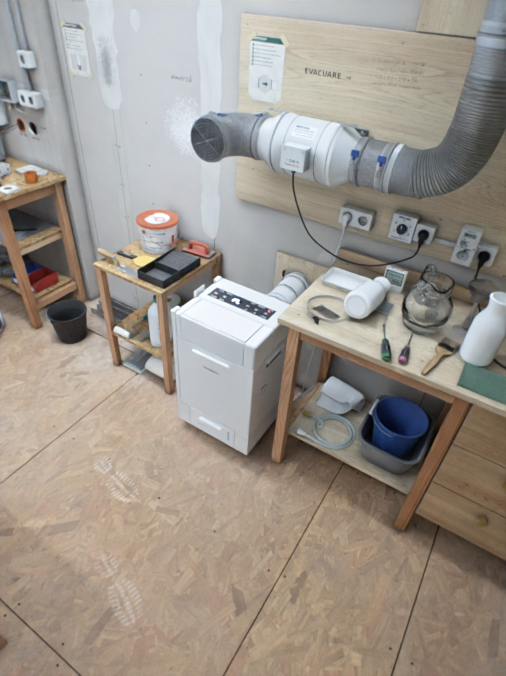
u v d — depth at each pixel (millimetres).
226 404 1922
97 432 2192
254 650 1522
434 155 1365
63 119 2361
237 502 1943
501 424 1351
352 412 2138
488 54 1156
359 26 1453
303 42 1561
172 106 2006
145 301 2877
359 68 1509
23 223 2736
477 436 1419
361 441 1847
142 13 1851
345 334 1518
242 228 2150
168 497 1944
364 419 1936
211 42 1756
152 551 1761
